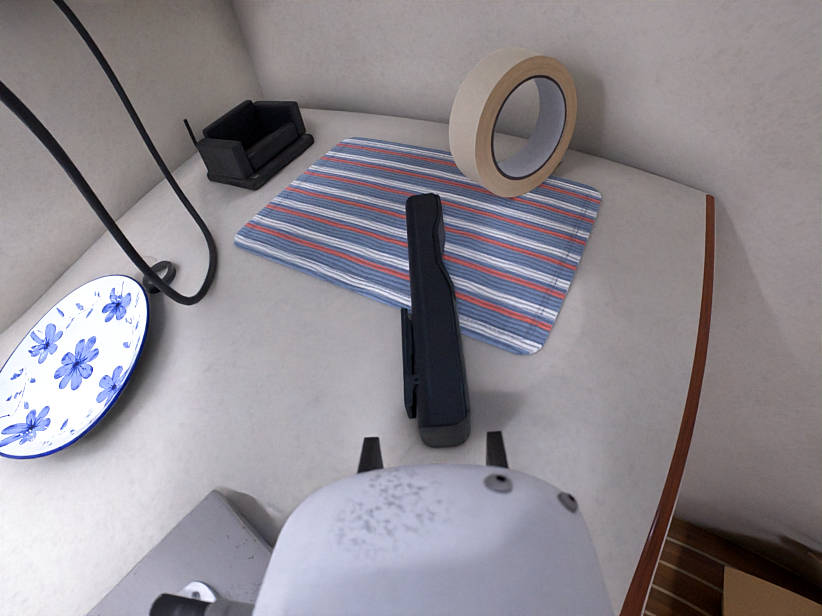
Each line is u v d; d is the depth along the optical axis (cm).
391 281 27.4
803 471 45.9
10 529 20.0
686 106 26.2
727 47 22.2
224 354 26.2
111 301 30.5
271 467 21.0
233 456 21.6
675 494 16.3
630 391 20.3
